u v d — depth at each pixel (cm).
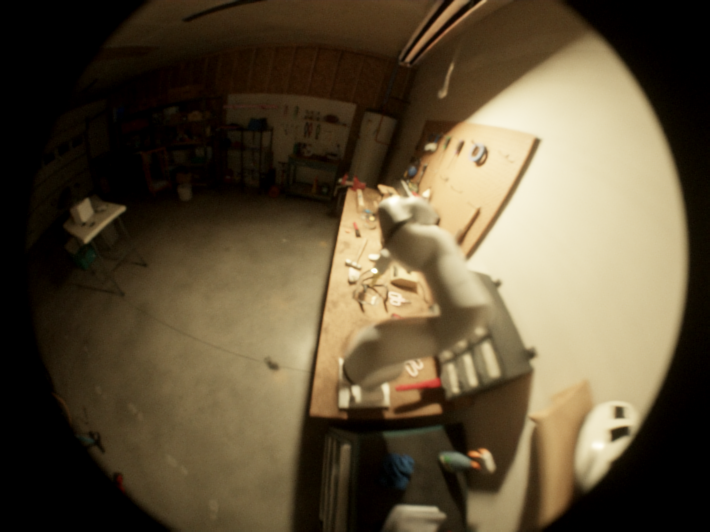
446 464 31.8
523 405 30.7
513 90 46.3
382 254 40.7
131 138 220.9
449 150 106.1
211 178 318.4
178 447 46.6
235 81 212.2
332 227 295.1
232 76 198.6
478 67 67.4
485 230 71.7
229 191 311.8
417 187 151.0
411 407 54.6
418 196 134.6
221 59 168.3
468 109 86.0
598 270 21.3
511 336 41.9
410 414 52.4
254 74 209.8
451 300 22.8
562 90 21.6
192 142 233.7
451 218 97.2
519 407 31.6
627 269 12.3
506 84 49.4
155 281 135.5
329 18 99.6
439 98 128.9
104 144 168.5
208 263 179.4
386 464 34.2
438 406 55.6
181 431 57.8
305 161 284.1
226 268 182.9
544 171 40.4
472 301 21.1
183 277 154.4
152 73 121.6
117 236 142.0
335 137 296.8
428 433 44.4
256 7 59.4
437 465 34.3
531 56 26.6
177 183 284.0
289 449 80.4
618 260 15.3
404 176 187.5
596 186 21.1
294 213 300.6
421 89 181.9
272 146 304.7
